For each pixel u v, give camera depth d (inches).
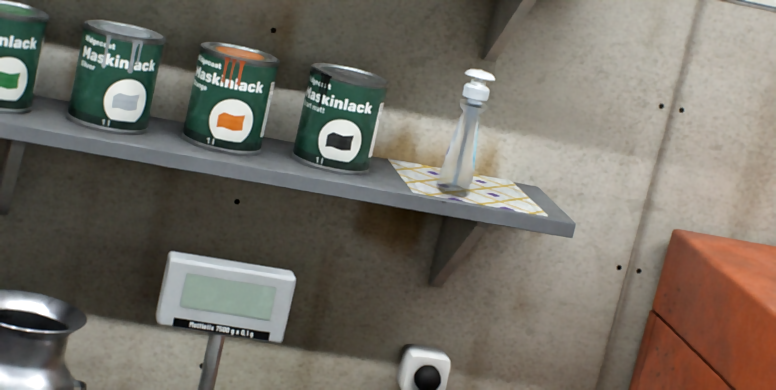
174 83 100.40
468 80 103.45
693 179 107.55
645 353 107.80
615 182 106.69
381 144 103.48
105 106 94.02
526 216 97.76
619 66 104.89
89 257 102.05
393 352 106.89
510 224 97.71
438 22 102.25
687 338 102.28
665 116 106.20
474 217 97.23
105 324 103.23
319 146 96.89
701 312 101.04
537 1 102.99
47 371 90.52
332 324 105.74
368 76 98.69
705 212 108.24
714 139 107.14
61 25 98.45
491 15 102.71
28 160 100.01
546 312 108.02
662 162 106.91
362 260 105.06
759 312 94.06
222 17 99.94
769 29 106.00
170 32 99.63
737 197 108.37
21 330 88.63
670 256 106.61
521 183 105.64
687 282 103.60
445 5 102.07
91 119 94.25
